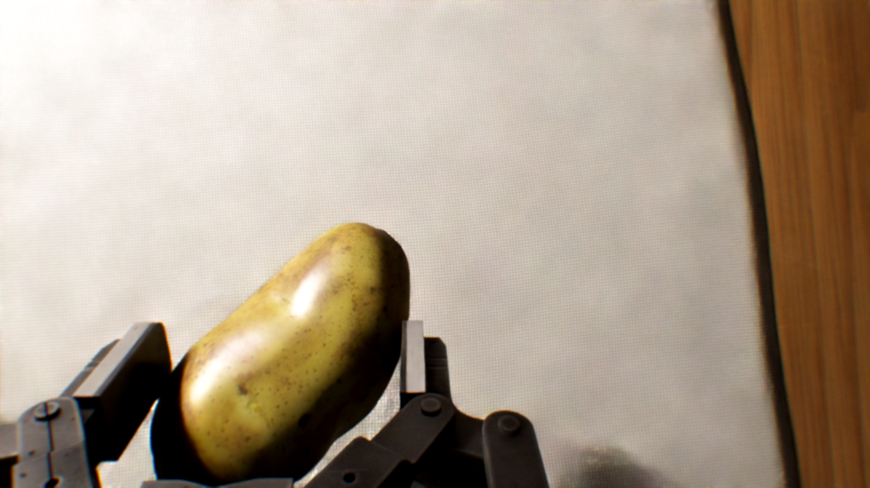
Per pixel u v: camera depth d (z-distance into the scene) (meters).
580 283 0.270
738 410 0.265
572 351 0.267
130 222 0.269
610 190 0.274
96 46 0.277
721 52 0.282
